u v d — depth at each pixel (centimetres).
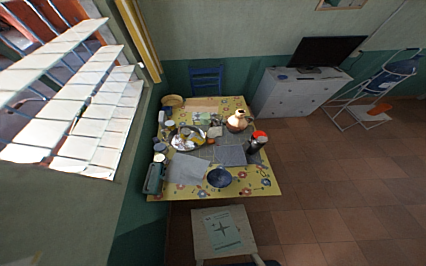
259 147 84.4
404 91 219.6
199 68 154.1
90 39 447.5
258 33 132.2
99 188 52.0
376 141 186.0
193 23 122.3
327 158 172.9
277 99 171.8
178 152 102.4
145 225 85.9
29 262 30.4
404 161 167.7
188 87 191.6
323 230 128.8
